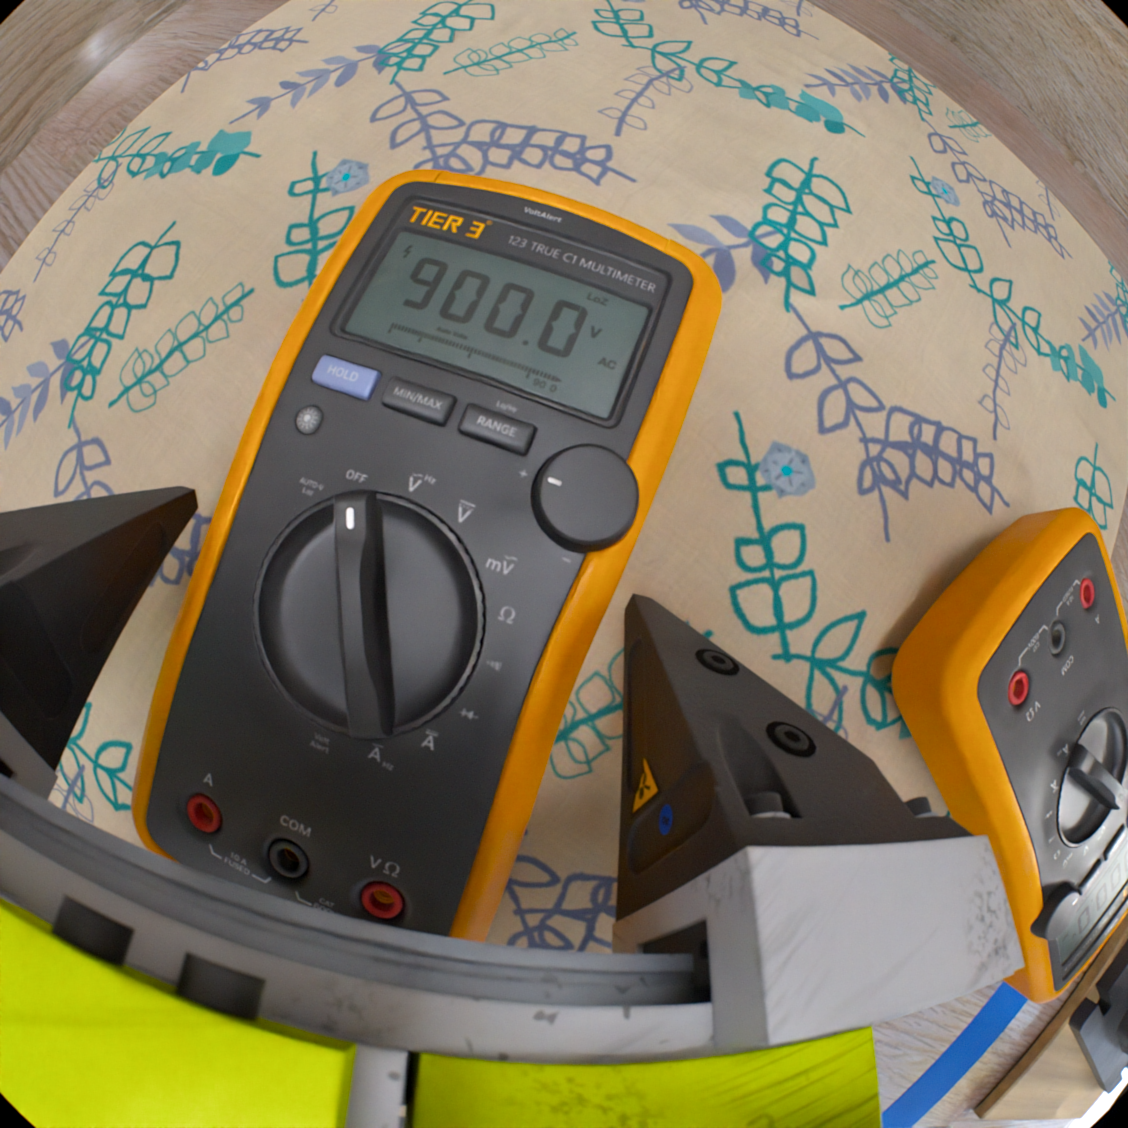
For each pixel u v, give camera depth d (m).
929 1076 0.124
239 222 0.131
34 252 0.125
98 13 0.104
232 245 0.130
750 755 0.067
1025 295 0.150
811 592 0.133
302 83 0.137
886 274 0.144
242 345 0.128
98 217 0.128
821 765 0.065
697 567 0.132
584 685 0.128
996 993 0.129
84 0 0.091
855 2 0.165
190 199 0.131
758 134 0.145
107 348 0.125
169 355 0.127
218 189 0.132
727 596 0.132
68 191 0.128
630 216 0.138
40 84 0.109
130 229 0.128
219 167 0.132
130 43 0.135
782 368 0.137
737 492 0.134
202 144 0.132
